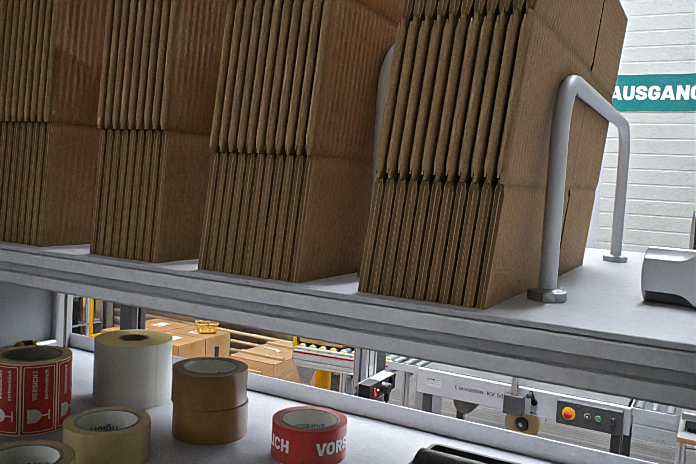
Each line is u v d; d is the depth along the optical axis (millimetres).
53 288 568
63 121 591
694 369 343
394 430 1067
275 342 5524
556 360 384
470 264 410
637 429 4580
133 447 876
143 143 533
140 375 1088
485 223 405
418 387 3856
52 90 576
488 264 405
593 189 689
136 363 1084
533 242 487
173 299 508
